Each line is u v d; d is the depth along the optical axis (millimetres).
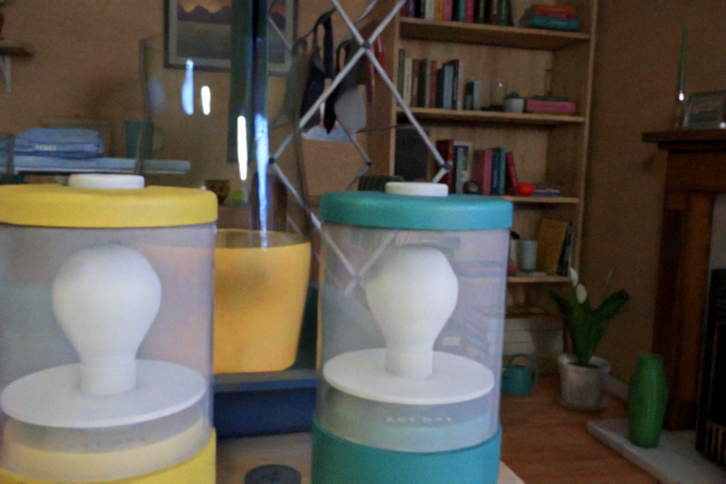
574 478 2113
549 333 3182
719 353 2187
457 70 2931
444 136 3260
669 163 2432
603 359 2803
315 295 569
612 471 2172
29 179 2881
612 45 2964
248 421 346
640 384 2247
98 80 2902
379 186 1628
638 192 2788
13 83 2825
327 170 3180
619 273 2905
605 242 3003
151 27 2928
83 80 2888
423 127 2975
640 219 2774
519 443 2367
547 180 3388
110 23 2888
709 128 2245
